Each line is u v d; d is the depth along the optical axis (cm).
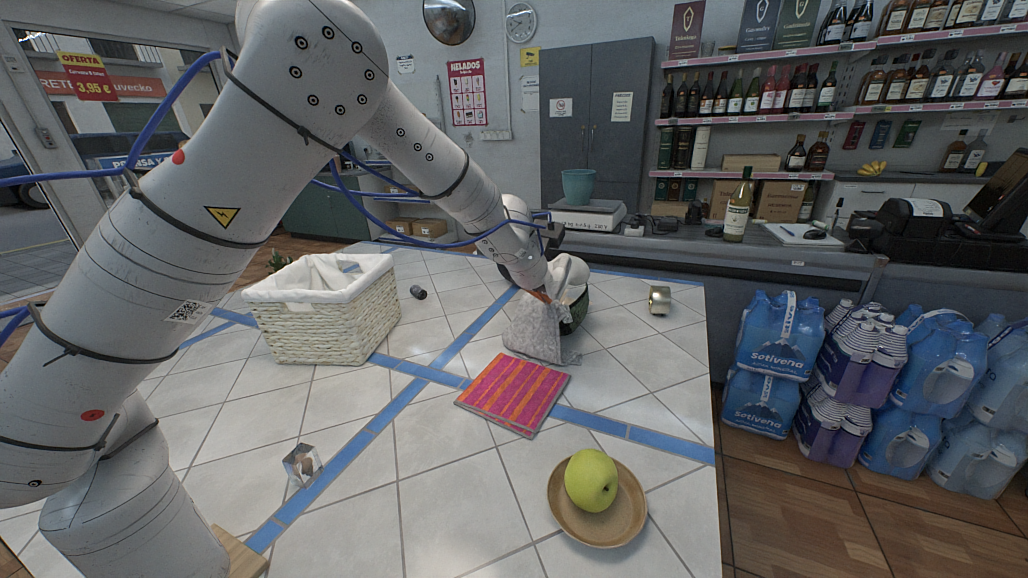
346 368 87.1
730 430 162.2
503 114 352.7
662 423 67.7
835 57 240.5
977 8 191.8
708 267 157.8
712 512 52.3
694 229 178.3
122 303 25.9
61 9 327.5
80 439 29.3
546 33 309.5
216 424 72.1
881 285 138.5
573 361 85.3
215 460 64.2
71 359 26.6
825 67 244.3
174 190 24.4
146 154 397.1
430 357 89.7
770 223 175.8
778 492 135.2
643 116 279.9
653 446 63.1
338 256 102.0
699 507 53.0
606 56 273.5
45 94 328.1
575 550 48.5
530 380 79.2
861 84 228.4
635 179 300.8
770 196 260.2
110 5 354.4
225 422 72.5
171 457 65.1
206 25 425.7
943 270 129.5
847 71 240.9
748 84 263.9
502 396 74.9
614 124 290.3
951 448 130.0
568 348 90.8
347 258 101.7
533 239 58.9
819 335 133.1
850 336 127.1
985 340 112.8
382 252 165.5
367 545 50.1
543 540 49.8
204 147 23.8
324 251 421.7
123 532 35.2
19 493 29.0
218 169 24.6
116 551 35.2
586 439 65.0
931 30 206.8
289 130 25.1
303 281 98.5
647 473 58.4
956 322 121.8
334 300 78.9
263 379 84.5
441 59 355.1
